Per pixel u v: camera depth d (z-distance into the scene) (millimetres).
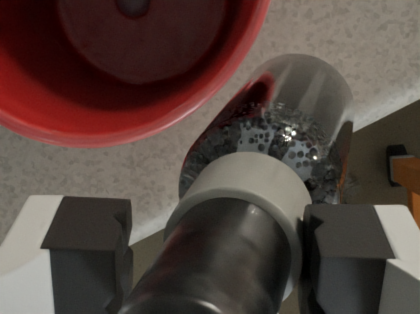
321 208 96
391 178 1099
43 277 84
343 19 274
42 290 84
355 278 85
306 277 99
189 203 100
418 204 967
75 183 288
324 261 85
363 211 95
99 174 287
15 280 80
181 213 101
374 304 87
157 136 284
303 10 275
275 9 275
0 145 288
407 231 90
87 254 84
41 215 91
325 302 87
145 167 285
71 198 96
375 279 85
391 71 275
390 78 275
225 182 99
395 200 1174
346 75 276
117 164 286
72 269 85
